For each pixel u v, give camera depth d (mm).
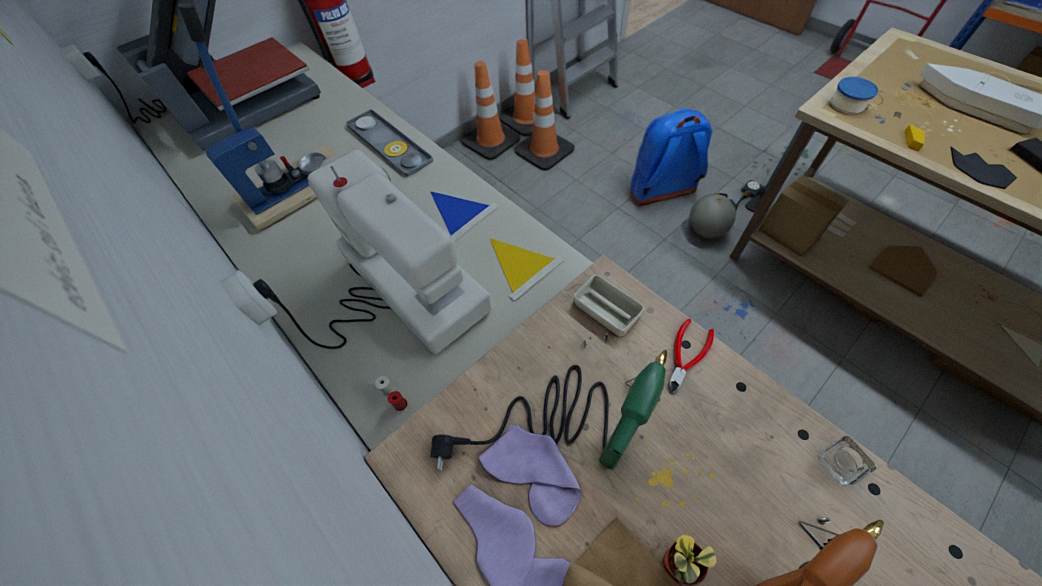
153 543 192
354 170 866
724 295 1934
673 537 657
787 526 660
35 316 237
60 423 196
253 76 1345
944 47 1540
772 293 1932
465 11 2107
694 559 593
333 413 811
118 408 242
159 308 413
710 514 672
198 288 605
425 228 758
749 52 2957
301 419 574
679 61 2926
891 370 1724
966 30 2224
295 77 1446
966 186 1187
